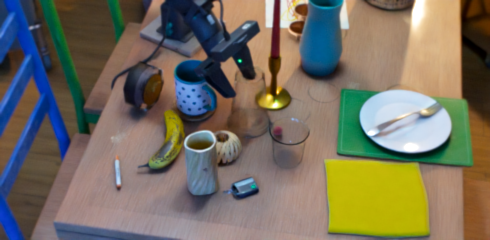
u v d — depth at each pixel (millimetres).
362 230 1492
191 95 1651
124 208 1524
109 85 2230
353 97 1751
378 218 1513
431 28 1944
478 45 2975
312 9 1685
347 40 1903
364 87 1785
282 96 1740
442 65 1845
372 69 1829
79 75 2955
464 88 2949
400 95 1739
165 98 1745
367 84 1792
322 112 1724
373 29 1936
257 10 1980
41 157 2659
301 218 1516
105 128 1676
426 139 1652
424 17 1975
